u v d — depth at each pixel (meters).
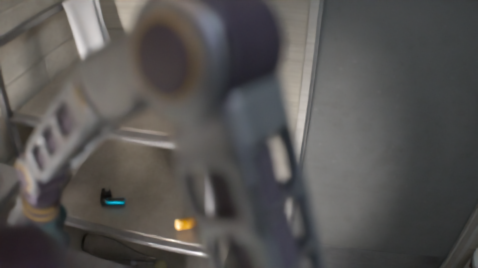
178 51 0.272
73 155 0.526
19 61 1.034
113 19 1.345
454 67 1.245
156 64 0.288
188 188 0.332
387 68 1.317
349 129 1.491
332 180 1.647
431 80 1.297
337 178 1.635
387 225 1.727
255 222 0.304
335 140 1.533
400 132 1.445
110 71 0.348
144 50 0.290
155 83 0.295
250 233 0.309
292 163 0.366
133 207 1.194
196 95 0.283
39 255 0.130
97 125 0.406
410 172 1.536
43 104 0.974
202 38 0.264
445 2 1.127
